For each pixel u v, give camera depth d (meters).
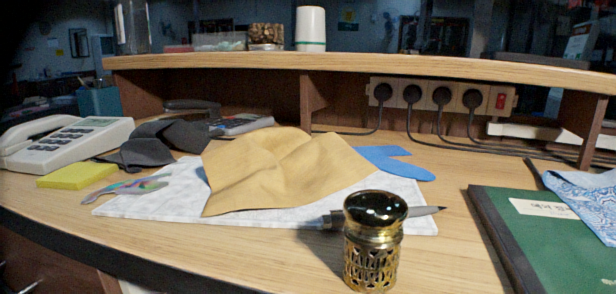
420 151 0.552
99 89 0.585
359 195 0.202
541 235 0.264
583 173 0.437
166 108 0.664
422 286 0.218
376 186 0.379
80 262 0.279
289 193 0.342
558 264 0.223
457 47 5.384
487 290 0.215
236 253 0.247
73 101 1.924
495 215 0.298
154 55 0.610
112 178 0.386
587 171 0.484
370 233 0.191
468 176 0.437
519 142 0.644
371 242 0.191
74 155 0.425
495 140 0.659
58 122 0.493
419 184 0.401
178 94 0.838
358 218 0.186
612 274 0.210
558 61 0.464
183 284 0.232
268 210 0.308
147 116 0.794
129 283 0.300
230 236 0.270
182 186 0.357
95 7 6.822
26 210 0.292
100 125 0.495
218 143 0.558
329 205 0.323
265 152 0.354
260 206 0.298
